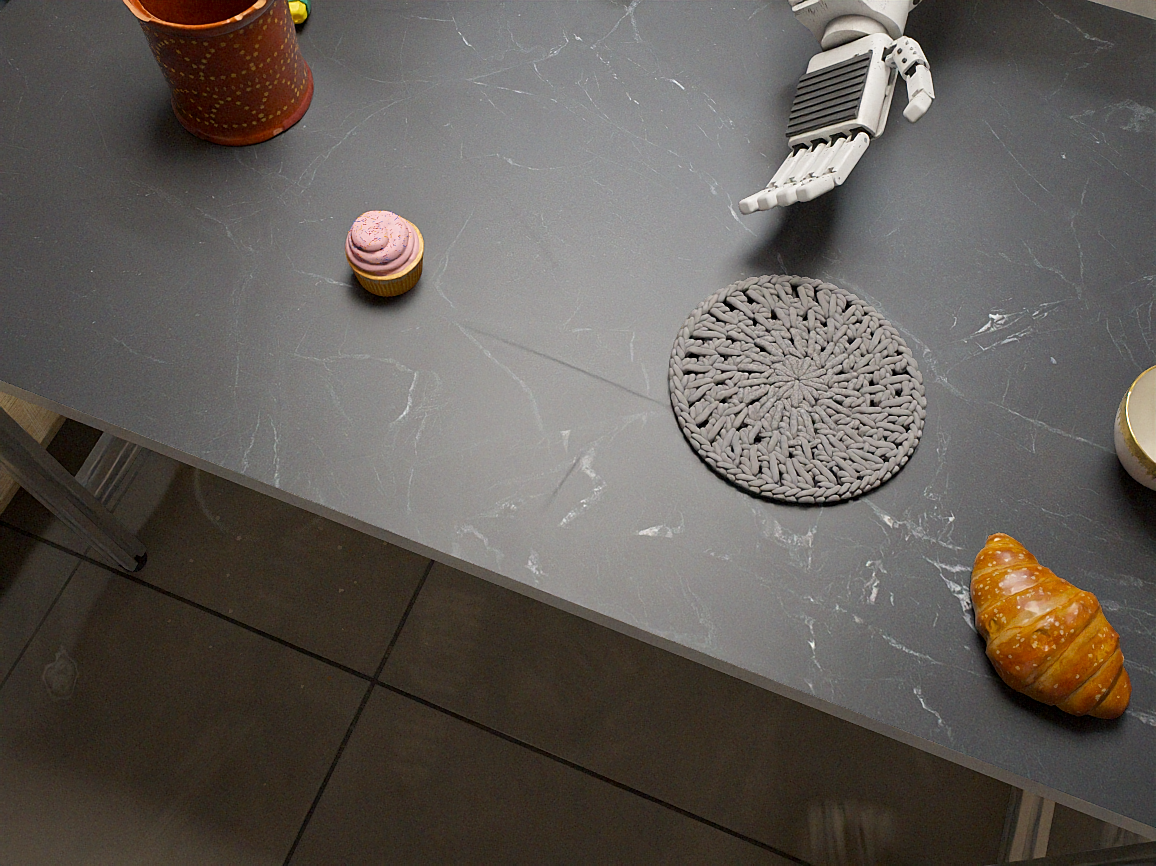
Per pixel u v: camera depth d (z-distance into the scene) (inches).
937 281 34.77
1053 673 27.76
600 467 31.64
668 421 32.35
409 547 31.33
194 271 34.17
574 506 31.09
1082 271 35.10
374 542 60.77
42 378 32.40
